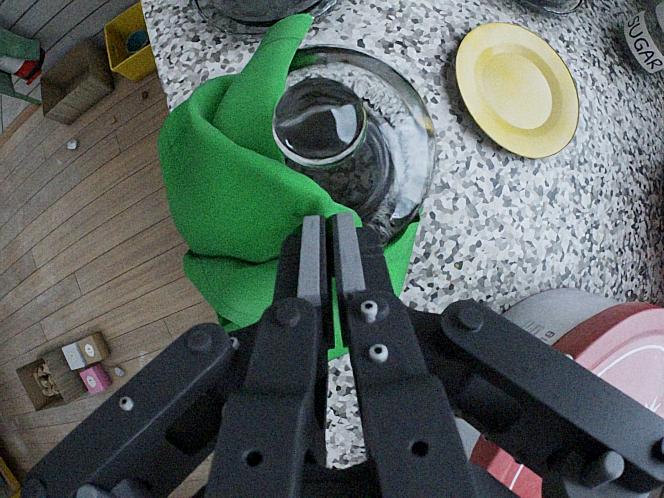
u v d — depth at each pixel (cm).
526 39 17.7
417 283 20.2
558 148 18.2
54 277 114.8
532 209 19.6
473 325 5.4
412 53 19.0
